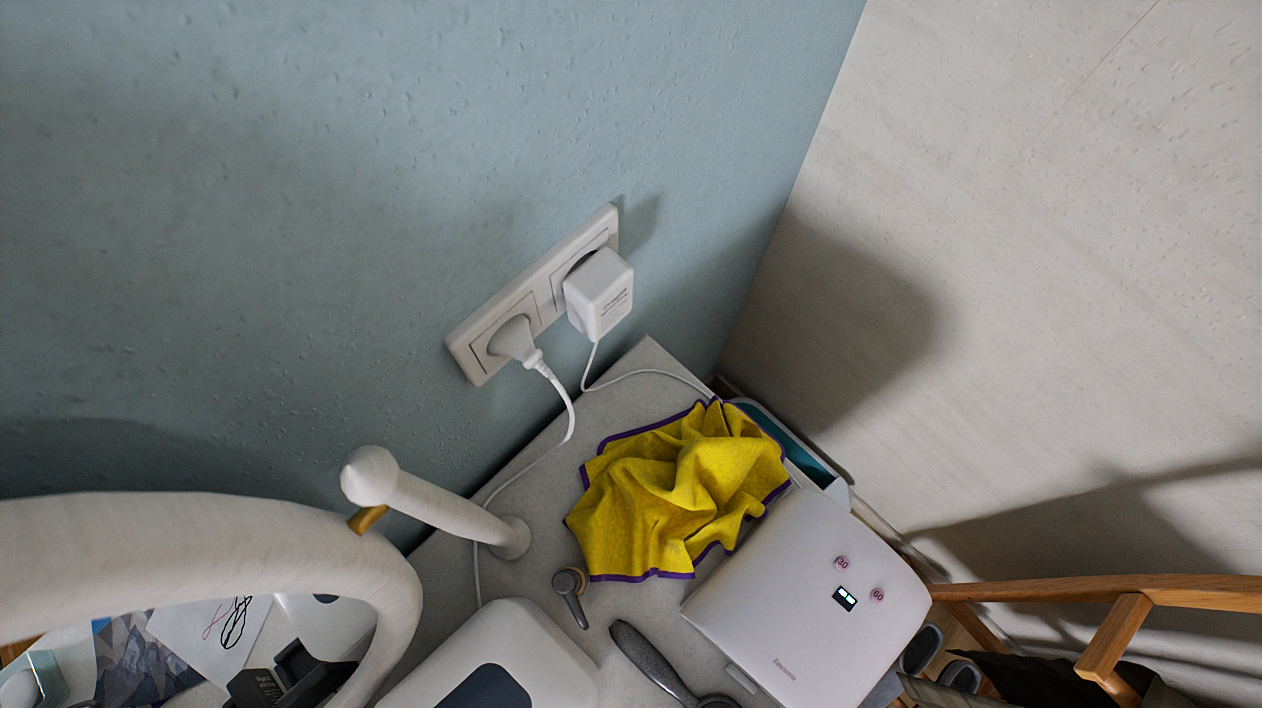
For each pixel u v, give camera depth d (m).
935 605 1.203
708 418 0.584
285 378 0.260
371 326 0.287
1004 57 0.402
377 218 0.237
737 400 1.270
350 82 0.179
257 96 0.155
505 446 0.593
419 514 0.282
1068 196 0.440
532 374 0.508
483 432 0.517
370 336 0.292
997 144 0.464
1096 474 0.623
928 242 0.618
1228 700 0.692
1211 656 0.658
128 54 0.118
